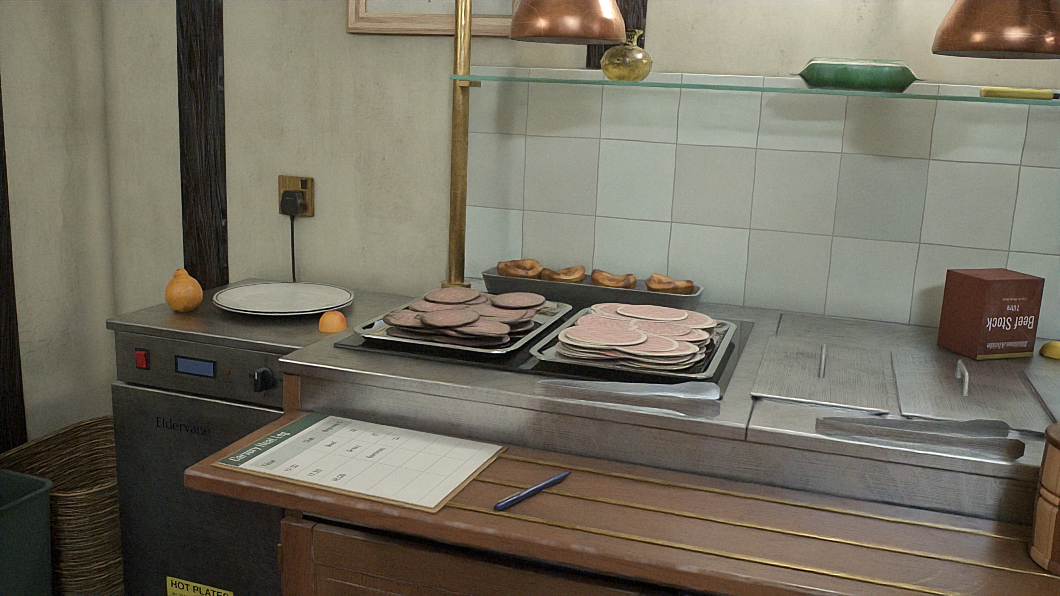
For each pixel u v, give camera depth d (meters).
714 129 1.748
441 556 1.295
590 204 1.850
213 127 2.088
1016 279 1.464
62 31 2.037
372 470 1.129
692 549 0.970
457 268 1.826
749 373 1.353
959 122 1.614
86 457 2.173
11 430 2.007
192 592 1.754
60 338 2.129
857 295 1.724
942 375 1.354
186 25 2.061
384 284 2.039
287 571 1.385
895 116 1.645
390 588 1.335
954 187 1.637
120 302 2.278
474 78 1.652
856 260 1.712
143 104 2.148
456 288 1.638
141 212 2.207
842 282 1.728
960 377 1.344
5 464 1.953
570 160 1.846
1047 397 1.267
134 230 2.223
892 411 1.208
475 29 1.841
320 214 2.056
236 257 2.146
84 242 2.169
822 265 1.733
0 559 1.581
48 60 2.010
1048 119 1.569
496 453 1.205
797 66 1.690
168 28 2.088
